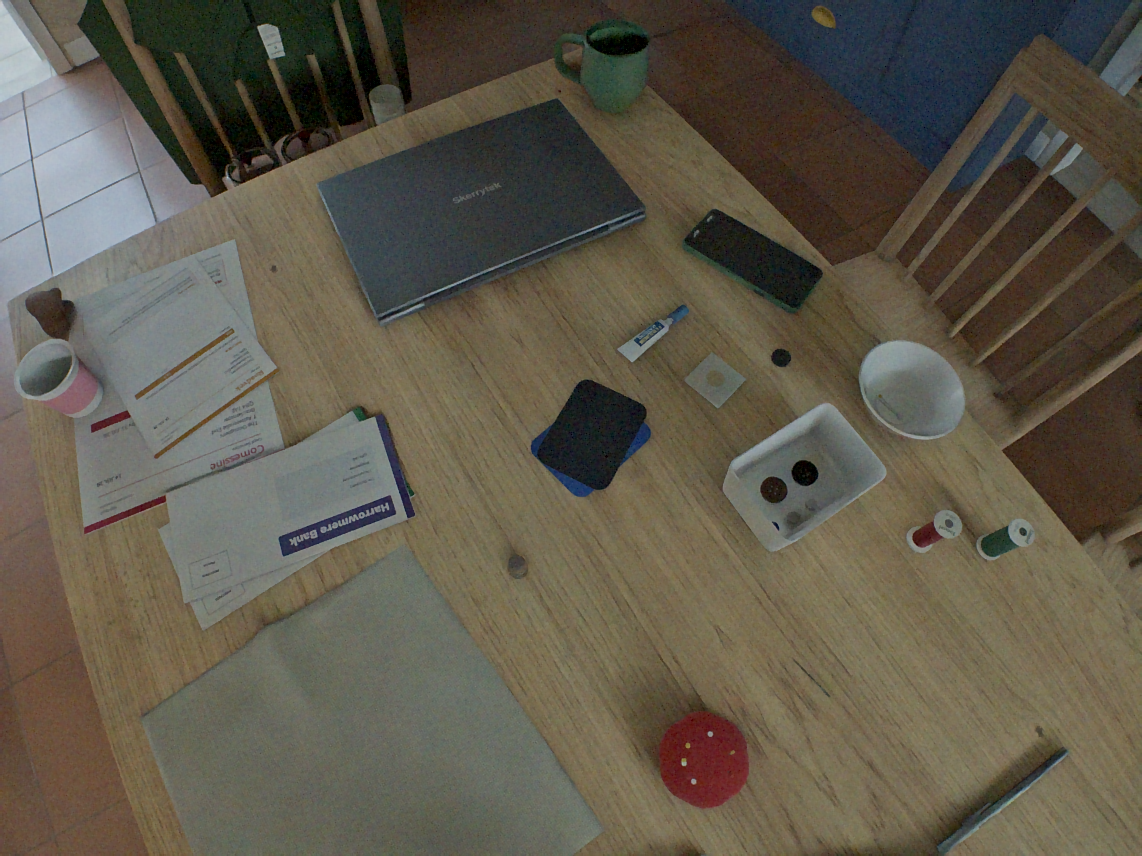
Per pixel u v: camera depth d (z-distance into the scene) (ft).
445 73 6.437
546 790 1.553
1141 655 1.680
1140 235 5.680
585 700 1.651
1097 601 1.753
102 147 6.033
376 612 1.739
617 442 1.956
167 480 1.893
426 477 1.913
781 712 1.637
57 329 2.076
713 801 1.472
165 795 1.520
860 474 1.849
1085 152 6.182
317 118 3.796
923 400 1.999
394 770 1.568
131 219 5.585
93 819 3.508
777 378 2.069
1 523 4.316
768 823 1.521
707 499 1.891
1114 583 2.731
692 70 6.493
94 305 2.178
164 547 1.807
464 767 1.575
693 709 1.642
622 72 2.386
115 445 1.941
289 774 1.556
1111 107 2.186
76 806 3.533
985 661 1.686
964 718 1.622
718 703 1.648
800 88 6.409
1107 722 1.602
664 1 7.065
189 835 1.479
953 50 4.980
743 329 2.148
